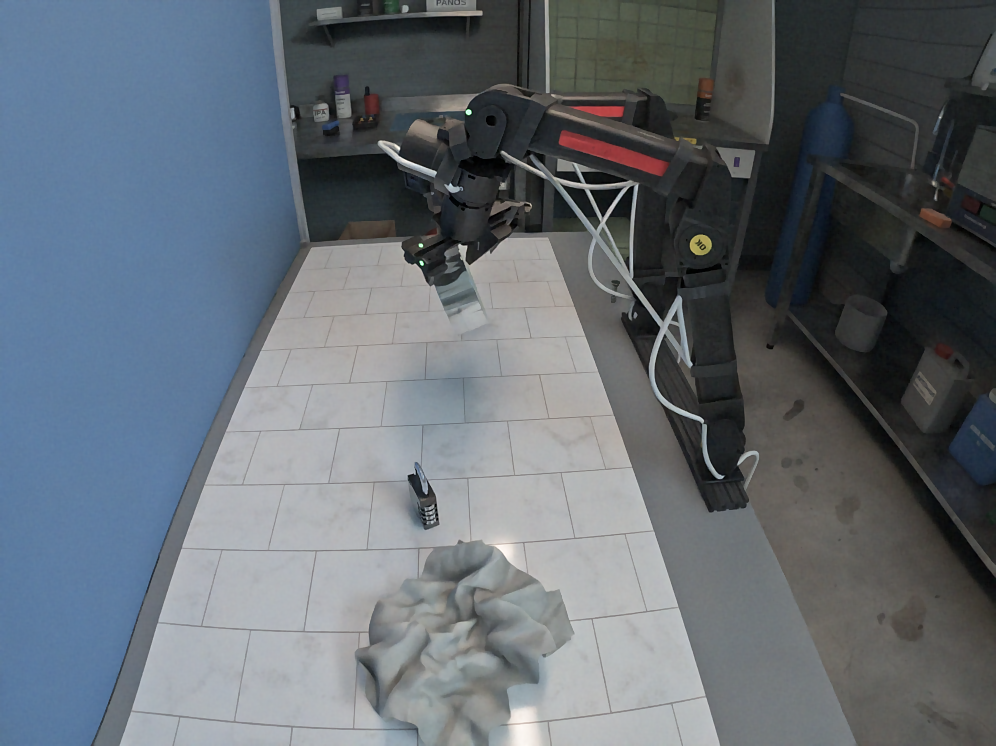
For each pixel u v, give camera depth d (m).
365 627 0.600
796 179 2.317
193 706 0.495
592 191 2.662
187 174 0.775
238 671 0.538
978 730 1.018
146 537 0.629
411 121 2.070
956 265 1.583
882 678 1.144
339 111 2.154
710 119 2.243
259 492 0.759
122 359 0.607
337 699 0.525
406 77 2.233
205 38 0.777
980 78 1.375
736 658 0.565
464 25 2.120
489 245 0.724
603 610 0.625
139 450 0.636
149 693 0.497
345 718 0.508
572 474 0.804
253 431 0.862
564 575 0.666
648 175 0.537
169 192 0.720
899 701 1.088
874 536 1.525
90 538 0.506
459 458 0.827
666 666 0.563
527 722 0.514
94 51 0.496
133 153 0.608
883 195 1.510
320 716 0.507
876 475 1.739
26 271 0.423
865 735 1.033
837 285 2.689
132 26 0.562
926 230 1.324
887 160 2.157
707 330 0.629
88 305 0.532
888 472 1.748
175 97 0.705
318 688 0.533
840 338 2.029
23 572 0.396
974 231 1.259
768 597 0.629
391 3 1.902
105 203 0.555
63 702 0.418
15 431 0.405
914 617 1.276
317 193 2.509
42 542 0.426
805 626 0.591
